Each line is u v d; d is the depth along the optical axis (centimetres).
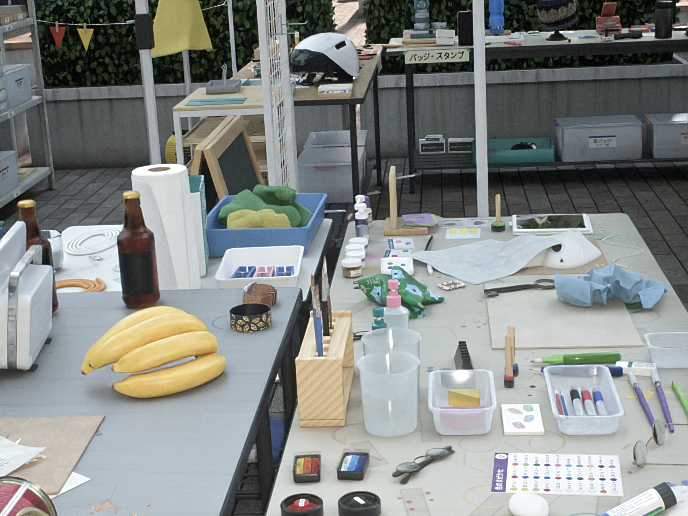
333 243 471.2
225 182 280.1
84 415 157.7
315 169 532.8
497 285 214.7
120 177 673.6
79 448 147.0
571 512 134.6
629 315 195.9
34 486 120.3
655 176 610.5
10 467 142.2
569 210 552.2
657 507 127.6
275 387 364.0
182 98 687.4
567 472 143.9
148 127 379.5
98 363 163.3
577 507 135.7
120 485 137.6
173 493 135.0
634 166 636.6
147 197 210.1
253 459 242.6
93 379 170.0
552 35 588.3
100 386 167.3
